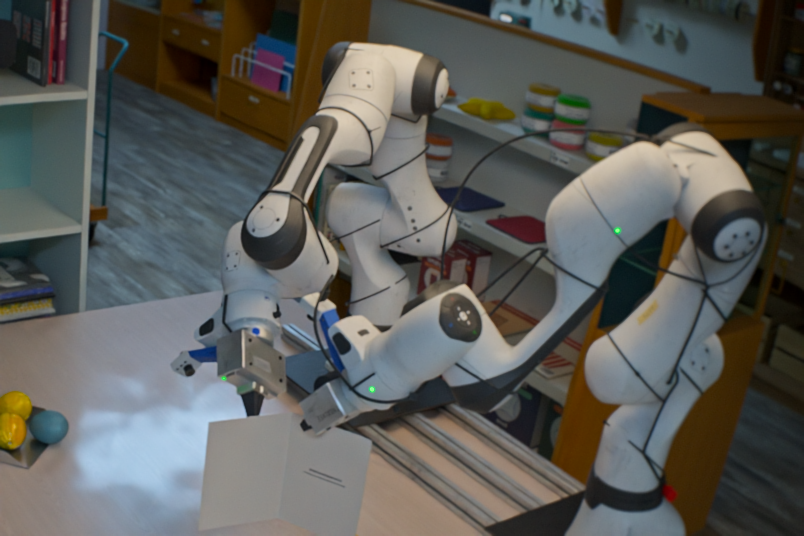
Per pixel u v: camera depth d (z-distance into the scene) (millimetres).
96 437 2008
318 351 2333
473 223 3285
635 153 1323
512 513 1879
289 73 6953
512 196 3469
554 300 3380
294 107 6734
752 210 1275
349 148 1680
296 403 2193
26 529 1726
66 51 2557
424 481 1936
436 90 1799
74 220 2639
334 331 1473
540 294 3428
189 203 5840
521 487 1902
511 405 3490
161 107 7759
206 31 7479
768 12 4187
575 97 3066
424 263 3531
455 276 3465
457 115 3354
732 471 3670
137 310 2538
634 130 2833
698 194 1315
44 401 2112
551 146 3094
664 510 1665
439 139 3573
